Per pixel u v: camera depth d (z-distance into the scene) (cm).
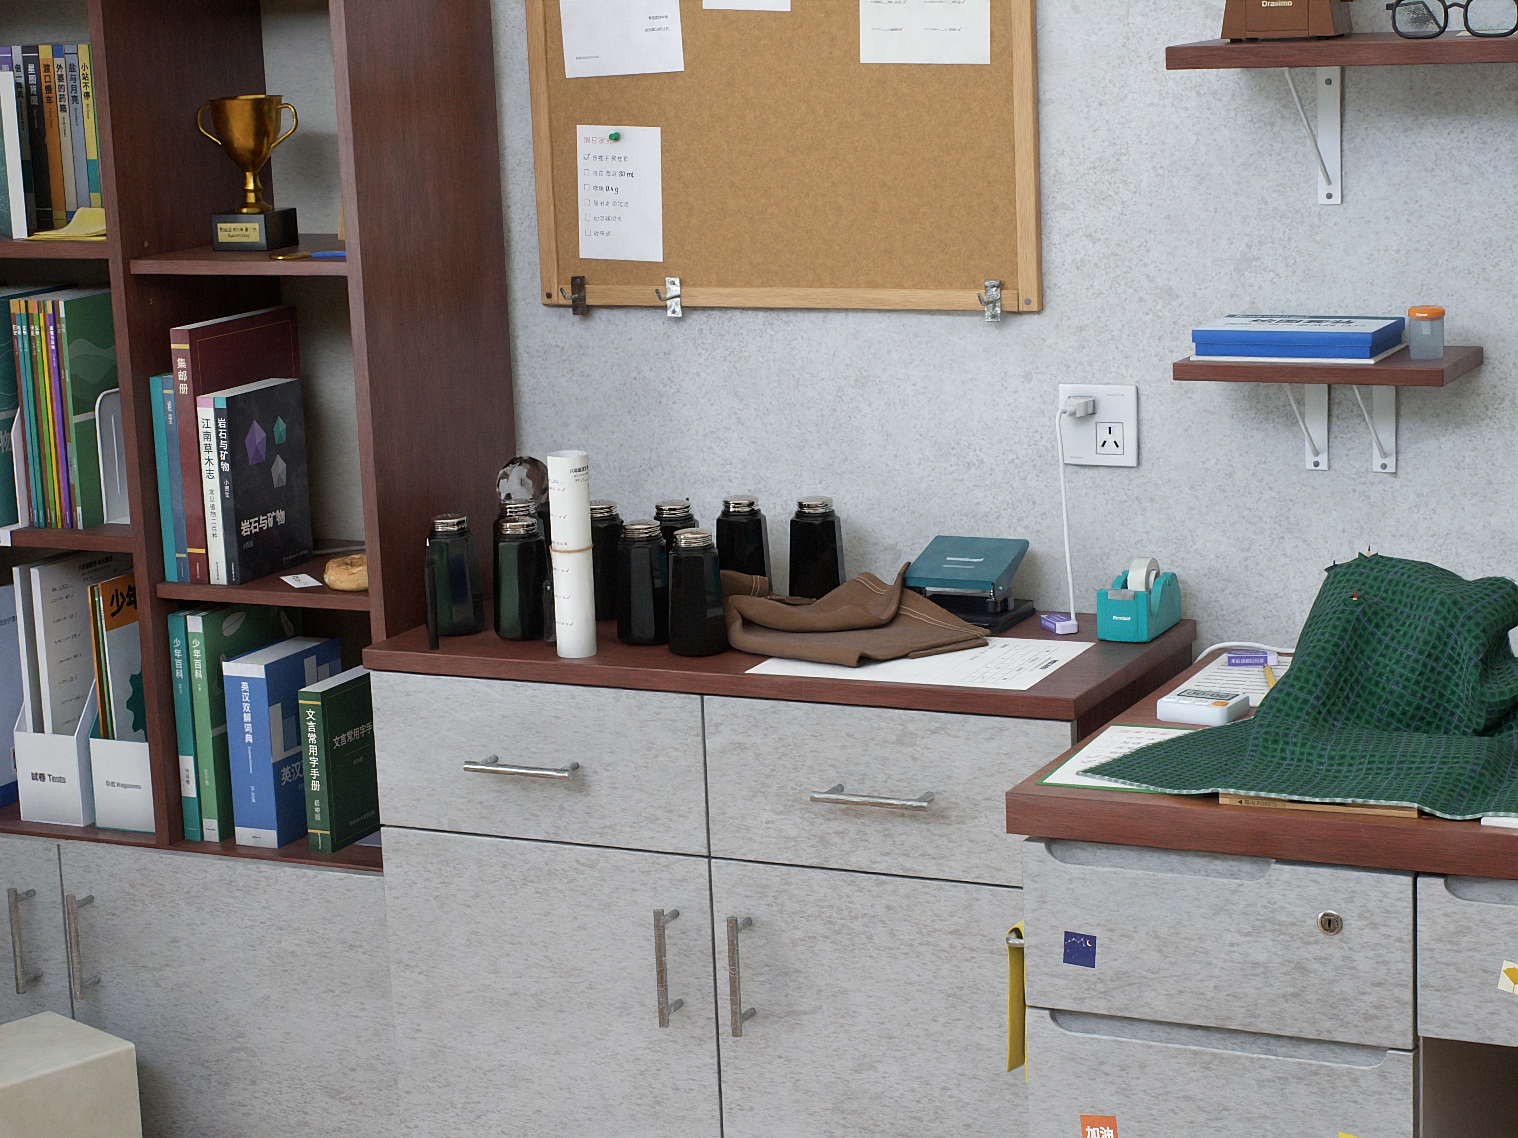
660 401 364.1
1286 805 277.3
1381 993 275.1
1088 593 345.8
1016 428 345.7
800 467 358.0
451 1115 349.2
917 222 344.8
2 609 384.2
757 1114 332.1
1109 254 337.3
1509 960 269.6
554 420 370.7
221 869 361.5
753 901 327.3
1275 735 288.1
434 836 343.0
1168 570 341.3
